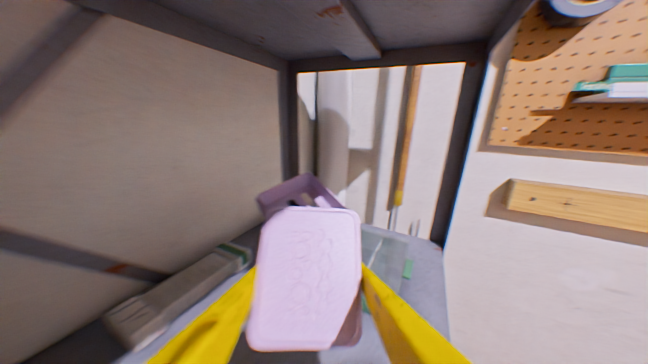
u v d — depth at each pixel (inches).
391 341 3.47
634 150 15.67
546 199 18.13
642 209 15.71
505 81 17.93
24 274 7.60
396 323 3.34
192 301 10.27
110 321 8.63
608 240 18.27
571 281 20.23
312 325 4.80
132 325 8.24
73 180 8.35
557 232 19.73
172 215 12.05
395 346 3.31
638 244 17.48
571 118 16.74
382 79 23.01
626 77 13.86
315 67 17.41
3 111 6.64
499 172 20.53
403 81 22.15
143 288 11.28
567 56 15.95
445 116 21.30
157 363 2.43
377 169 25.98
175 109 11.29
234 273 12.61
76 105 8.10
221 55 13.14
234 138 15.06
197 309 10.17
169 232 12.05
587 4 13.41
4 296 7.27
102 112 8.78
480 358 26.51
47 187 7.78
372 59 15.32
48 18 7.17
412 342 2.87
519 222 20.87
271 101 17.85
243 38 13.49
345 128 22.94
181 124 11.69
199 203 13.44
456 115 14.07
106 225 9.49
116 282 10.16
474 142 20.79
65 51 7.57
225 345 3.39
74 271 8.78
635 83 12.49
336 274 5.26
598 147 16.49
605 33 14.82
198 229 13.67
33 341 8.03
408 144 22.41
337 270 5.29
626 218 16.22
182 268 13.10
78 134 8.27
